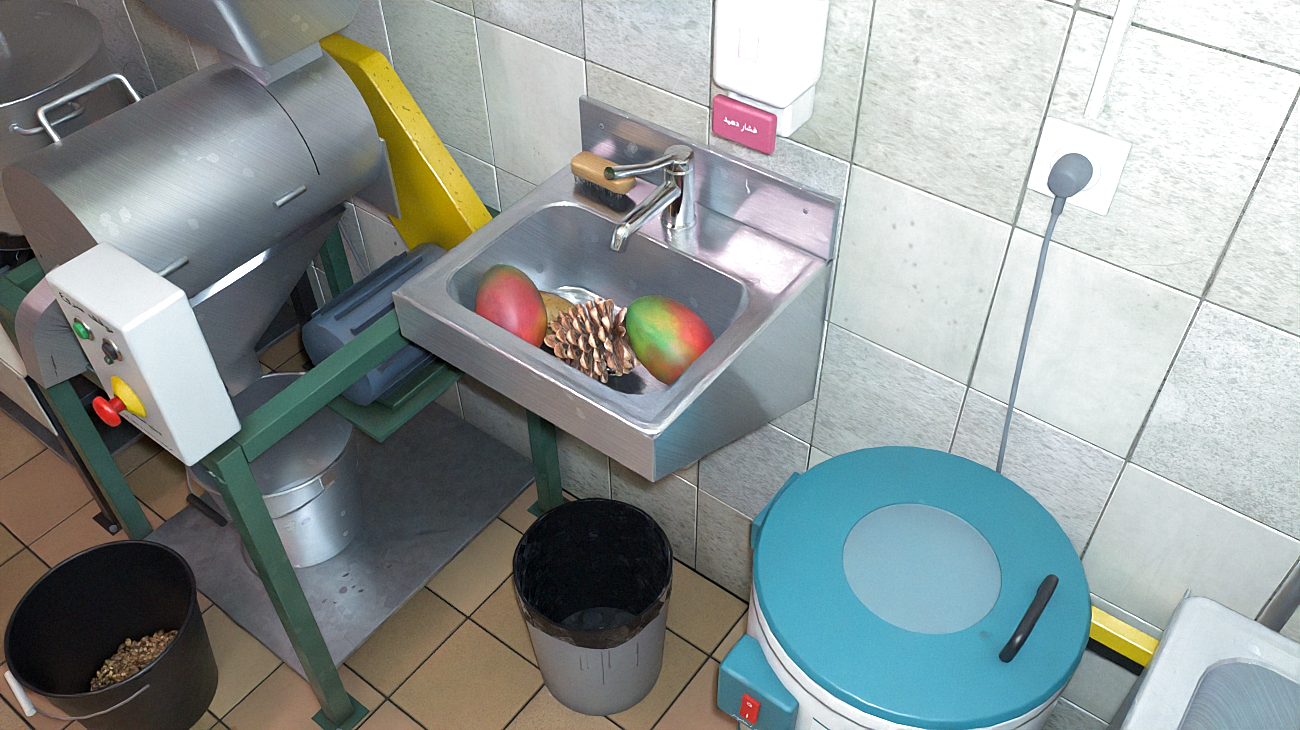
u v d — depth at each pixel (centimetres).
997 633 117.1
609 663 169.7
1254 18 90.0
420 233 174.2
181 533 199.4
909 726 112.3
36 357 139.1
